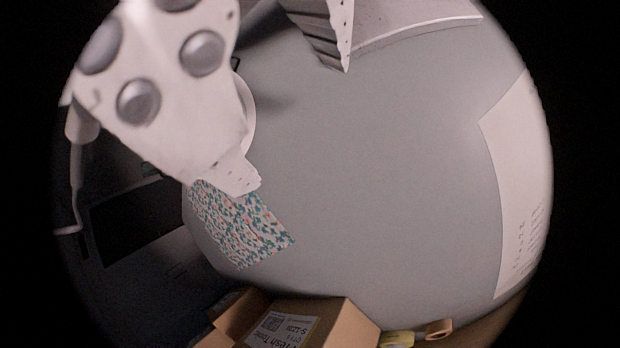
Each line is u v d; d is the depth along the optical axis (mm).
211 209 292
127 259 655
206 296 1003
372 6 56
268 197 190
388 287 141
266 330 183
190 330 836
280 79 133
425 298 116
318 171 145
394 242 125
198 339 181
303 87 126
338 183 138
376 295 153
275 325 190
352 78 103
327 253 170
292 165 157
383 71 89
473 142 66
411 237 115
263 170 180
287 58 122
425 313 118
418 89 80
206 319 1058
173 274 929
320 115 127
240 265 316
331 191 144
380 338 179
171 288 830
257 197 198
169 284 840
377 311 160
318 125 131
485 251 67
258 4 107
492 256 59
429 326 109
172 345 542
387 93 94
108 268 430
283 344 135
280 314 218
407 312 134
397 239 123
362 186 128
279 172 169
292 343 132
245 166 57
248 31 129
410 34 60
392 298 142
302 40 108
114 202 989
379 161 114
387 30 61
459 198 83
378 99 99
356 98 108
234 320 231
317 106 126
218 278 1202
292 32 109
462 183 79
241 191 70
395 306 142
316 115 129
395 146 104
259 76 143
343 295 182
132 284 559
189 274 1039
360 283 160
